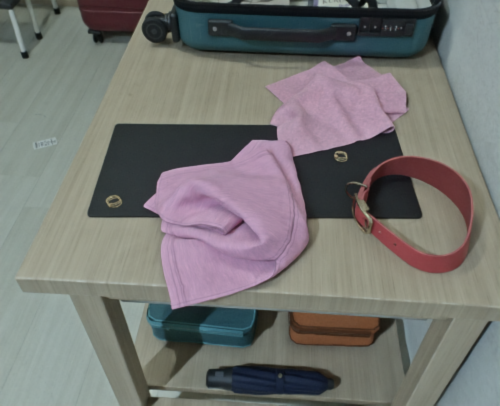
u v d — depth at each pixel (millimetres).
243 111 842
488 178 726
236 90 886
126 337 810
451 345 706
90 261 620
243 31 889
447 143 785
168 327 994
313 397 972
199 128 803
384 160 751
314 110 826
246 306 689
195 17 906
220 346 1042
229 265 612
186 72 926
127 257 625
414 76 920
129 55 965
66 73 2248
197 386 983
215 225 603
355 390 980
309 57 966
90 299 683
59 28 2533
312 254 630
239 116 832
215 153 760
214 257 613
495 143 710
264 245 580
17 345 1327
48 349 1319
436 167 681
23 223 1624
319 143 774
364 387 984
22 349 1319
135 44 995
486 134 742
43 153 1866
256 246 582
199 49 964
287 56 968
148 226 661
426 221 670
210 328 981
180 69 933
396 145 776
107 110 841
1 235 1588
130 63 945
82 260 621
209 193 622
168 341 1049
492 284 601
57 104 2083
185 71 928
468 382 764
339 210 679
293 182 691
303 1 1120
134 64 943
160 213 657
